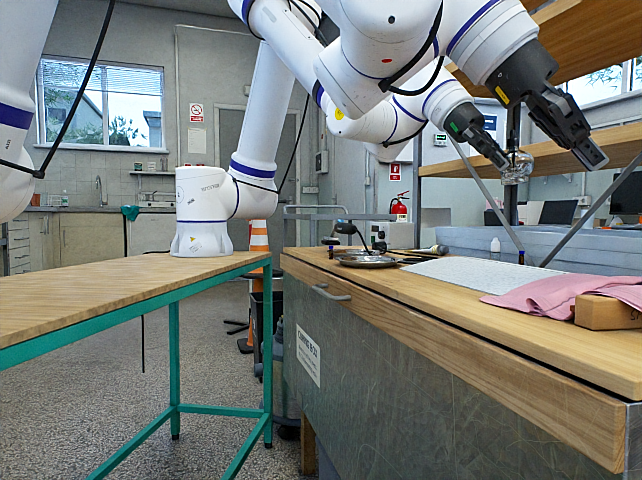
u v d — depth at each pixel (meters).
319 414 1.054
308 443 1.422
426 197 4.118
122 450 1.331
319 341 1.044
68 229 4.386
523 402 0.389
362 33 0.413
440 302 0.560
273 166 1.479
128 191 5.054
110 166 4.984
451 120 0.925
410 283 0.711
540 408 0.371
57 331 0.577
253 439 1.390
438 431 0.543
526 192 4.447
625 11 0.948
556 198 4.119
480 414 0.463
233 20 5.276
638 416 0.312
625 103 3.475
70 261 4.409
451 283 0.710
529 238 1.083
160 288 0.821
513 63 0.528
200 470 1.452
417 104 0.983
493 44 0.525
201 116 5.233
